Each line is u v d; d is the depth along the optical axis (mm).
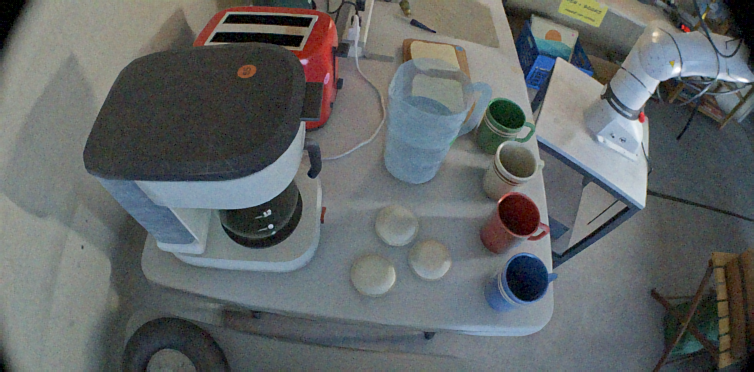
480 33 915
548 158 1277
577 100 943
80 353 418
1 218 254
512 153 657
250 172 324
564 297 1377
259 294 569
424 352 1248
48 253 358
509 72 855
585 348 1282
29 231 314
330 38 588
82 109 406
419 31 887
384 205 659
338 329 1259
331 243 619
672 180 1754
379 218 635
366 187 671
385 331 1271
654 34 565
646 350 1279
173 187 330
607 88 803
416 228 636
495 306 574
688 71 548
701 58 500
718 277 926
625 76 722
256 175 335
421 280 605
